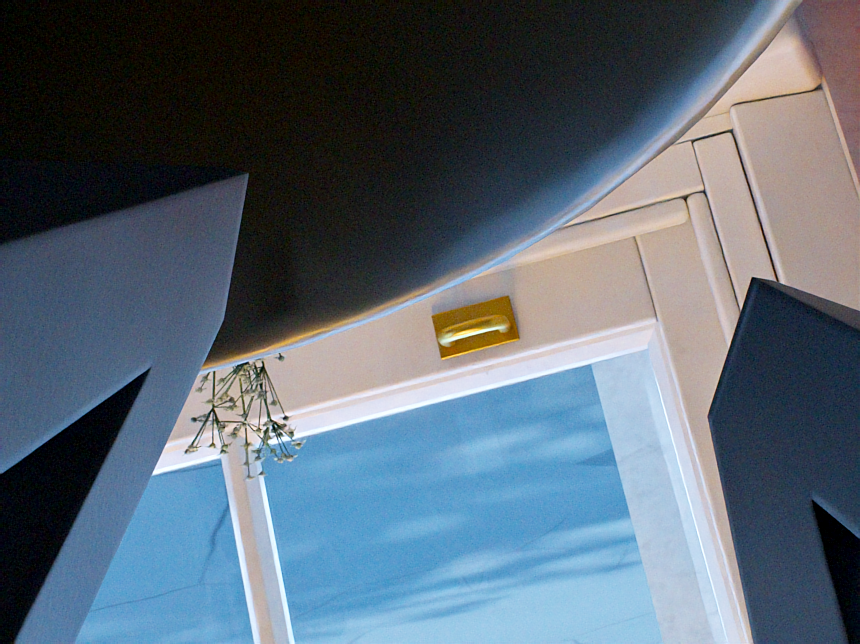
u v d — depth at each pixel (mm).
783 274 814
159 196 71
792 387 84
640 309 853
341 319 218
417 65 208
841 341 79
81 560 72
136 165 82
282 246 221
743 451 90
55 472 71
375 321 878
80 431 73
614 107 180
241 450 880
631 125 178
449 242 207
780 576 81
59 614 71
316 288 219
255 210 222
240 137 224
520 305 865
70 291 59
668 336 845
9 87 228
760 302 91
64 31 230
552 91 189
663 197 849
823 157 836
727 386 94
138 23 229
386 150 212
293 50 220
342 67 216
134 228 67
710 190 844
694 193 849
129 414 75
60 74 229
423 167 209
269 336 221
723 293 829
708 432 828
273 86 222
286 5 221
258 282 222
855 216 827
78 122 228
